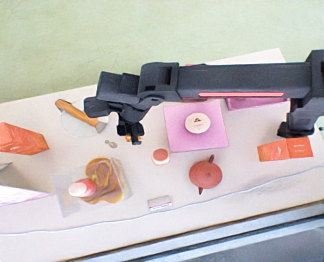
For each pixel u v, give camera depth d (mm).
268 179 735
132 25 1524
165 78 411
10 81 1440
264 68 373
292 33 1516
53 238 697
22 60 1470
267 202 720
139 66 1464
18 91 1426
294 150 578
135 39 1503
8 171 737
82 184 520
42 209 714
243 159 748
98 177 681
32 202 718
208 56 1480
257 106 747
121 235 699
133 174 737
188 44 1497
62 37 1504
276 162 746
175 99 438
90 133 762
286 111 782
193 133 691
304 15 1545
